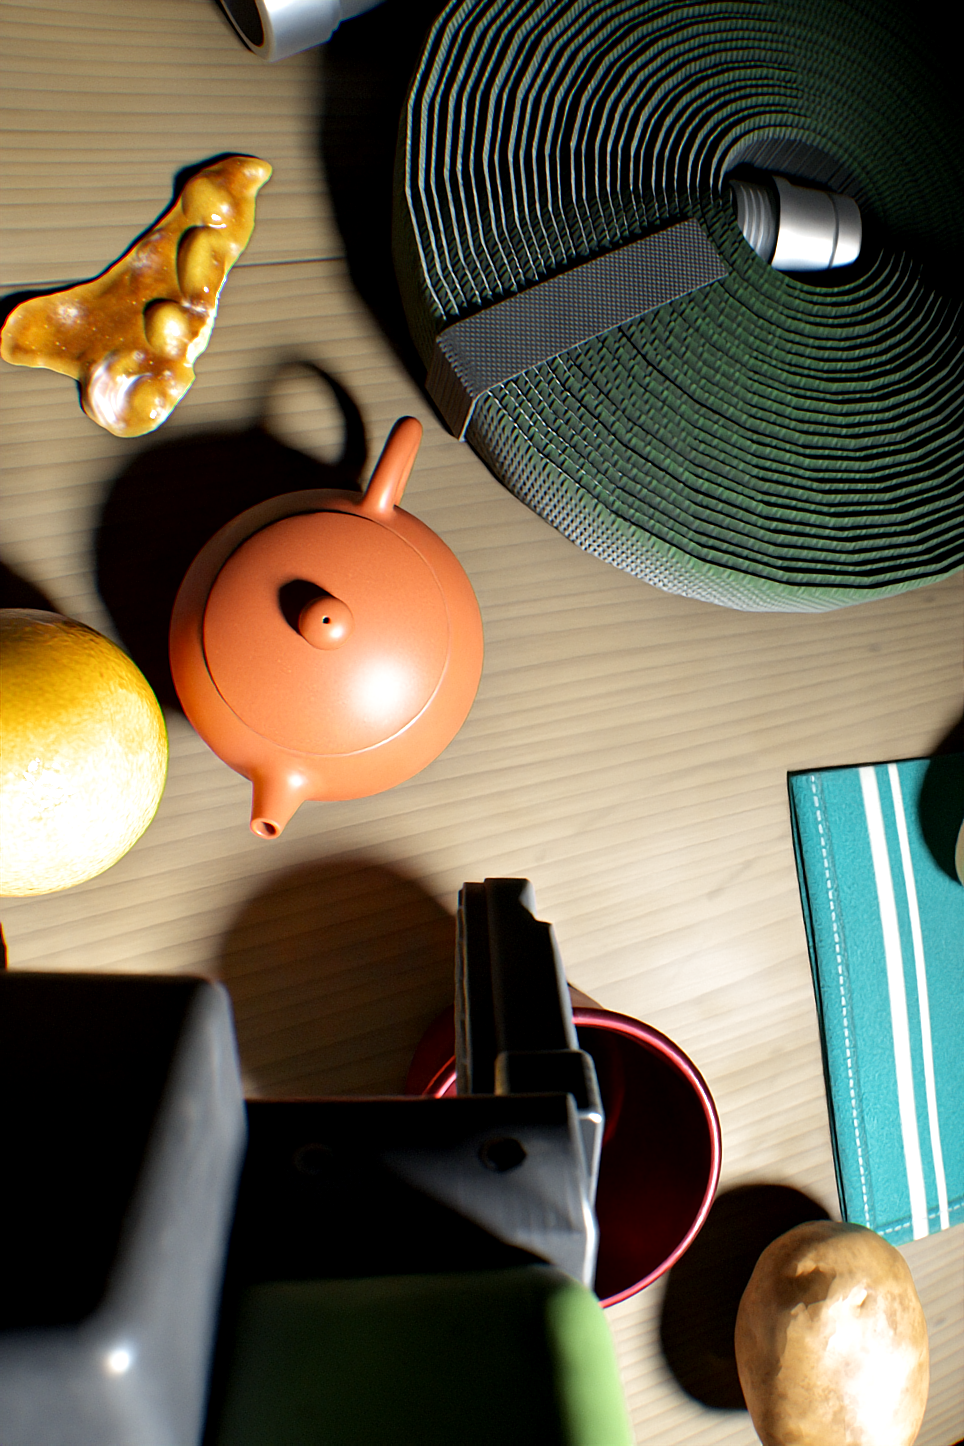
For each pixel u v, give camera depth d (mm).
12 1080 58
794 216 326
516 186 285
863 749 386
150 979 70
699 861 356
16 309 250
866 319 340
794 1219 370
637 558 322
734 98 317
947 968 399
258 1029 288
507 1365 70
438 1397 66
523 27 281
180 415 279
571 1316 76
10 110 254
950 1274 402
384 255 307
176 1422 52
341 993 300
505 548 326
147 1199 54
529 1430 65
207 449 283
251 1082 286
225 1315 67
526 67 283
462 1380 67
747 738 365
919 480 348
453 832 317
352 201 302
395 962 308
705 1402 351
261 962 289
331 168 298
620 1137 329
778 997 369
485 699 323
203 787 283
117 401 267
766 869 367
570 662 336
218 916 284
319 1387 64
